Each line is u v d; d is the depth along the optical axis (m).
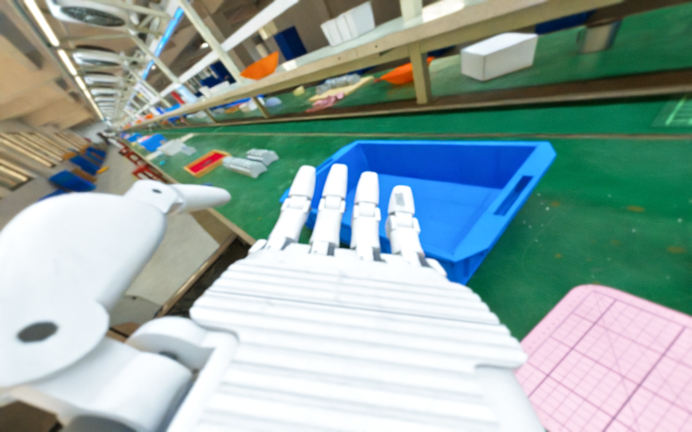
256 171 1.019
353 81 1.568
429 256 0.312
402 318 0.053
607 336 0.264
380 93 1.279
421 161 0.525
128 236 0.051
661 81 0.526
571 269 0.327
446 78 1.076
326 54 0.875
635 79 0.565
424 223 0.472
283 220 0.119
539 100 0.658
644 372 0.235
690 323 0.248
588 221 0.367
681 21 0.702
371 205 0.134
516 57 0.831
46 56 2.019
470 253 0.264
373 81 1.534
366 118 1.070
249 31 1.202
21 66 5.594
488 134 0.626
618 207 0.367
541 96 0.661
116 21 1.482
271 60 1.143
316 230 0.115
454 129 0.718
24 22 1.263
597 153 0.457
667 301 0.269
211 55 1.615
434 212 0.484
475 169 0.458
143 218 0.058
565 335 0.277
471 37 0.656
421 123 0.830
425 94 0.883
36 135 11.327
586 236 0.352
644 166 0.401
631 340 0.255
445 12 0.544
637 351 0.247
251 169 1.001
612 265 0.313
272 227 0.684
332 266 0.078
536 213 0.410
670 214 0.333
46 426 0.604
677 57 0.585
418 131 0.794
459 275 0.340
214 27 7.516
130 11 1.432
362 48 0.677
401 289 0.064
